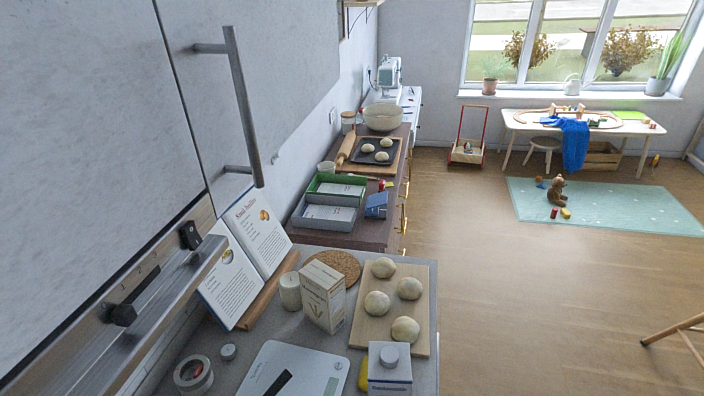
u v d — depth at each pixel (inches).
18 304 8.61
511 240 102.18
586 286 87.33
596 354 72.74
